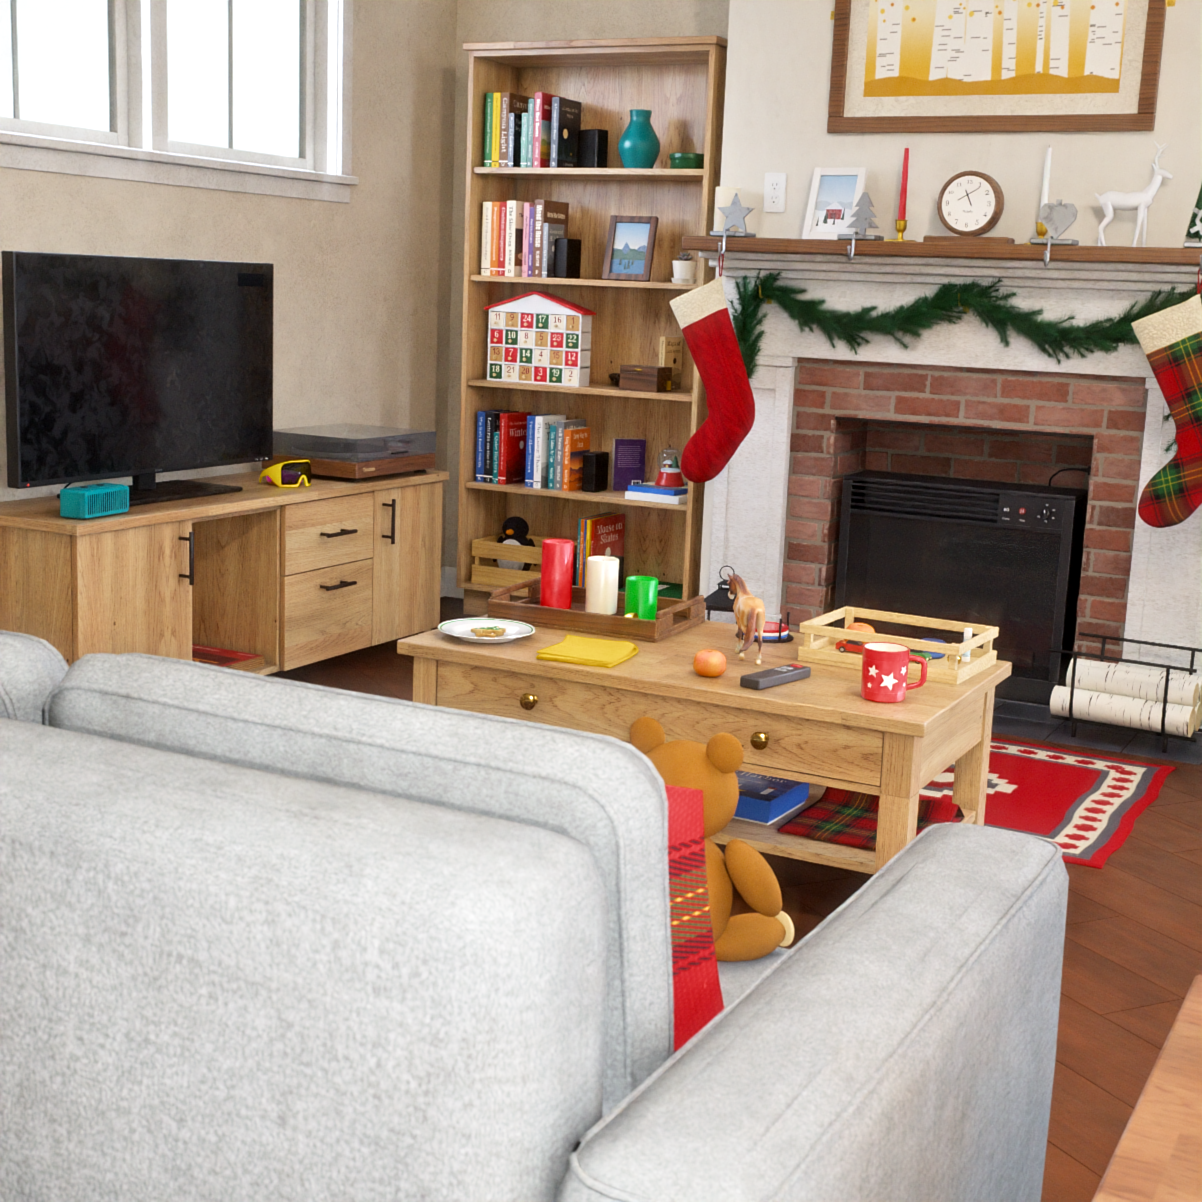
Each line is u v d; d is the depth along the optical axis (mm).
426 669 3441
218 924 1145
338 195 5407
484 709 3393
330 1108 1122
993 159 4791
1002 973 1507
